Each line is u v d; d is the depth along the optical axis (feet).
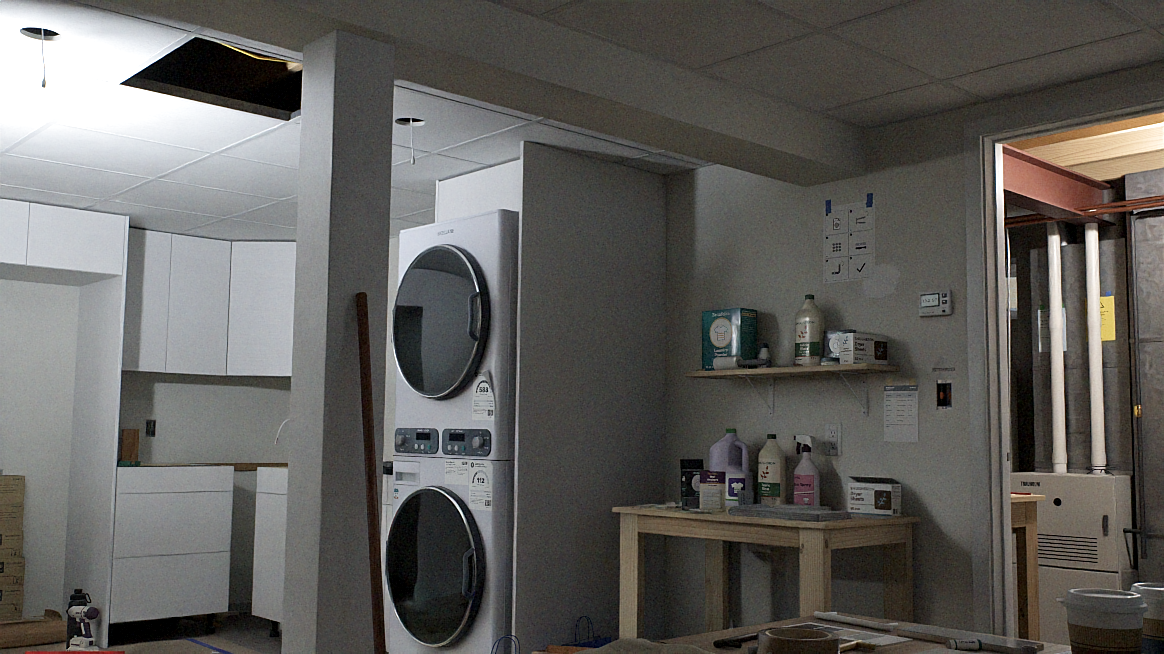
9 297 19.001
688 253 14.835
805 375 13.238
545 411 13.499
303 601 8.169
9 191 16.772
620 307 14.473
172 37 10.177
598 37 10.021
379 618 7.858
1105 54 10.333
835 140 12.512
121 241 18.288
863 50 10.279
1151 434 16.785
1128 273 17.205
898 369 12.321
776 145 11.767
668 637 14.606
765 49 10.285
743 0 9.145
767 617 13.446
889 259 12.551
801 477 12.827
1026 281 20.623
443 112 12.427
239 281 20.577
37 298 19.303
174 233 20.075
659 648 4.529
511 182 14.408
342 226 8.349
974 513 11.531
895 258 12.494
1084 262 18.211
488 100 10.175
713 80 11.131
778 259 13.713
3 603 18.137
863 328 12.738
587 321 14.061
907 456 12.204
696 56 10.517
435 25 8.845
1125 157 17.541
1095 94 10.914
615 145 13.737
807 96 11.696
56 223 17.617
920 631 5.492
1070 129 11.354
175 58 14.837
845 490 12.760
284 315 20.480
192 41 14.187
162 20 9.762
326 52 8.511
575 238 14.009
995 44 10.108
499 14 9.299
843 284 12.983
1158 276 16.874
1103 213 17.126
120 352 18.168
